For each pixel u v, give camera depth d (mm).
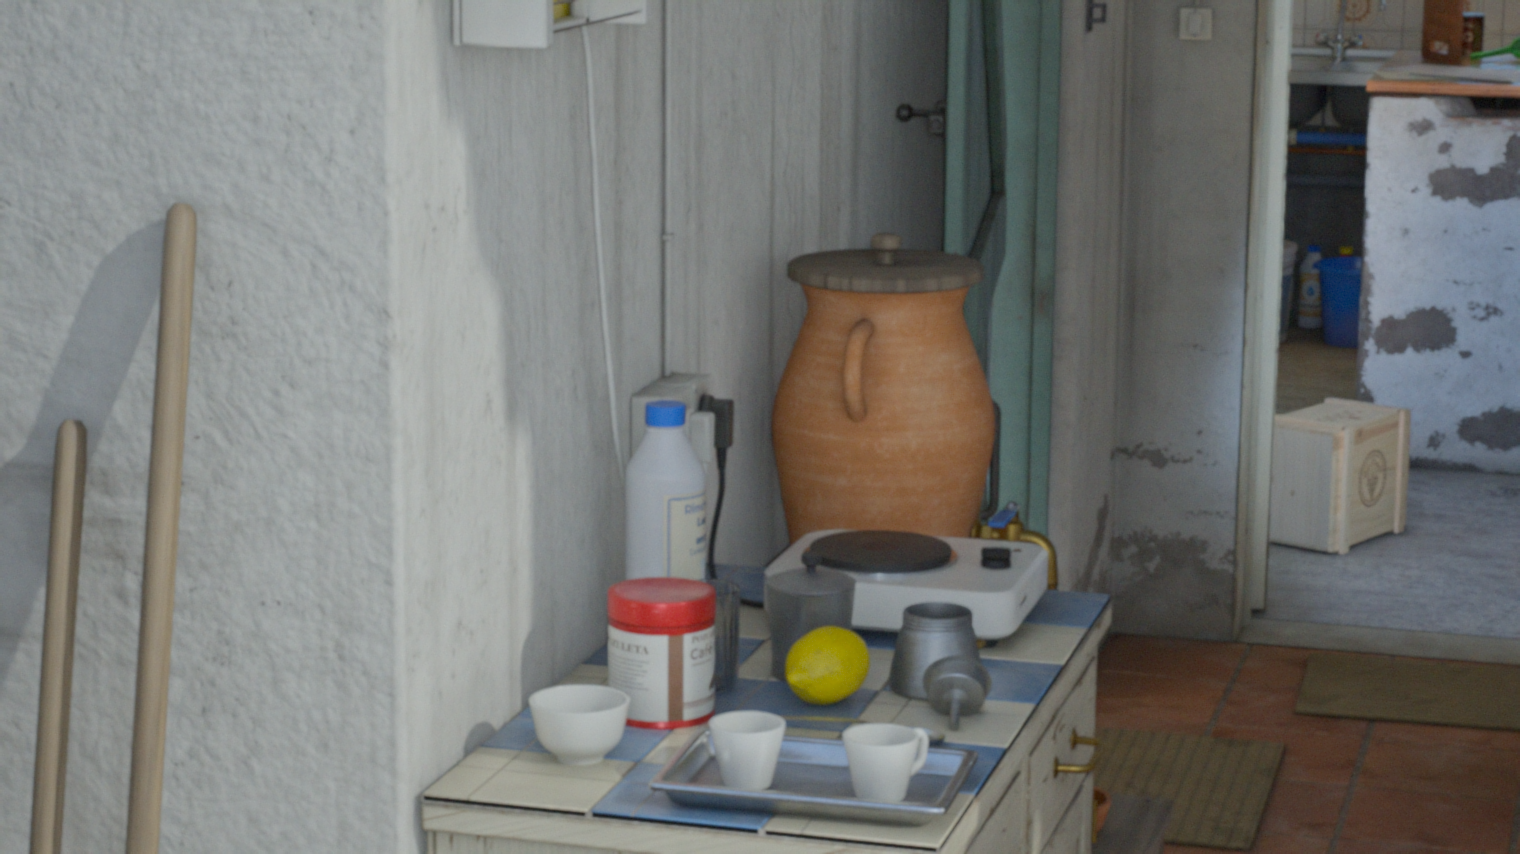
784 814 2699
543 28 2698
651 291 3331
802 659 2982
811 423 3587
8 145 2717
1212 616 6422
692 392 3331
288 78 2634
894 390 3559
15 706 2822
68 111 2696
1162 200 6286
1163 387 6360
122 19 2666
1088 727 3389
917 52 4457
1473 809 5395
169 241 2656
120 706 2793
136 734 2660
